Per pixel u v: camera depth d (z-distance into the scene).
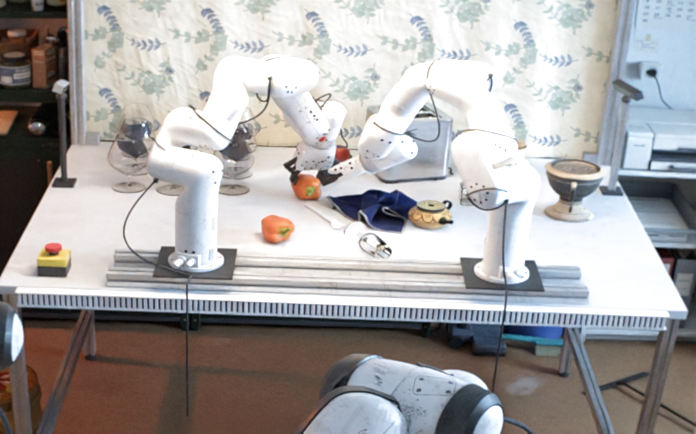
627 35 3.818
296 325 4.750
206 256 3.140
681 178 4.735
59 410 3.820
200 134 3.032
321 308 3.128
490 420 1.510
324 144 3.528
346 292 3.148
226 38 3.890
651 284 3.276
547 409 4.280
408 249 3.409
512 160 3.825
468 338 4.638
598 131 4.032
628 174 4.353
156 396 4.265
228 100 3.033
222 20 3.859
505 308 3.086
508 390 4.384
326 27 3.868
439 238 3.482
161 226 3.485
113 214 3.548
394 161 3.430
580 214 3.635
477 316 3.134
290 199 3.689
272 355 4.542
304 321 4.662
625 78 4.548
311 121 3.339
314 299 3.133
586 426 4.191
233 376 4.402
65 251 3.202
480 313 3.126
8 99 4.199
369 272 3.242
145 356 4.502
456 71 3.068
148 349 4.547
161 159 3.046
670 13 4.409
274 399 4.277
